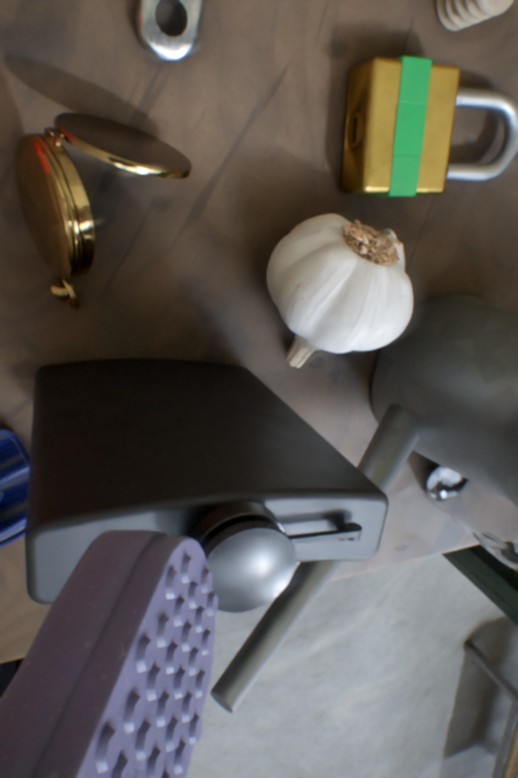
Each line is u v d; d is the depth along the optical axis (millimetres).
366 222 248
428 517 334
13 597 255
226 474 139
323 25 211
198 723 61
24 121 189
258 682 1484
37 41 182
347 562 324
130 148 174
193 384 205
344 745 1734
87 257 175
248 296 241
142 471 137
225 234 228
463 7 213
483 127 251
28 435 230
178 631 58
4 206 196
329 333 205
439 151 224
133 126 201
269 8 203
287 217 234
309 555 144
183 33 189
